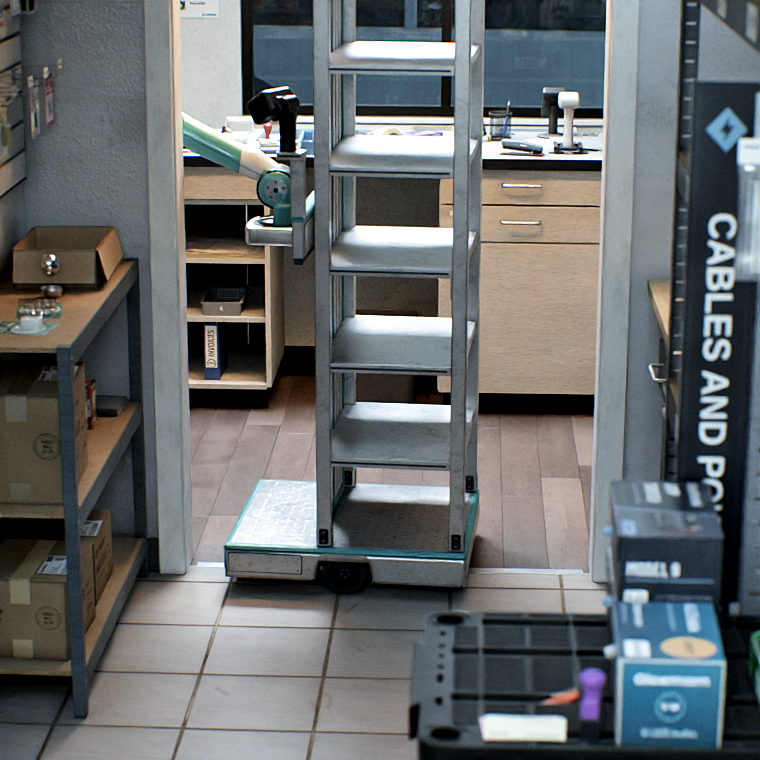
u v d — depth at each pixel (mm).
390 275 5091
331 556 5305
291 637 5080
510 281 6806
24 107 5175
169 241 5238
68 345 4383
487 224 6756
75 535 4488
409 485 6234
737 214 2799
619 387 5288
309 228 5214
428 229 5552
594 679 2531
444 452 5289
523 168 6667
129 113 5166
